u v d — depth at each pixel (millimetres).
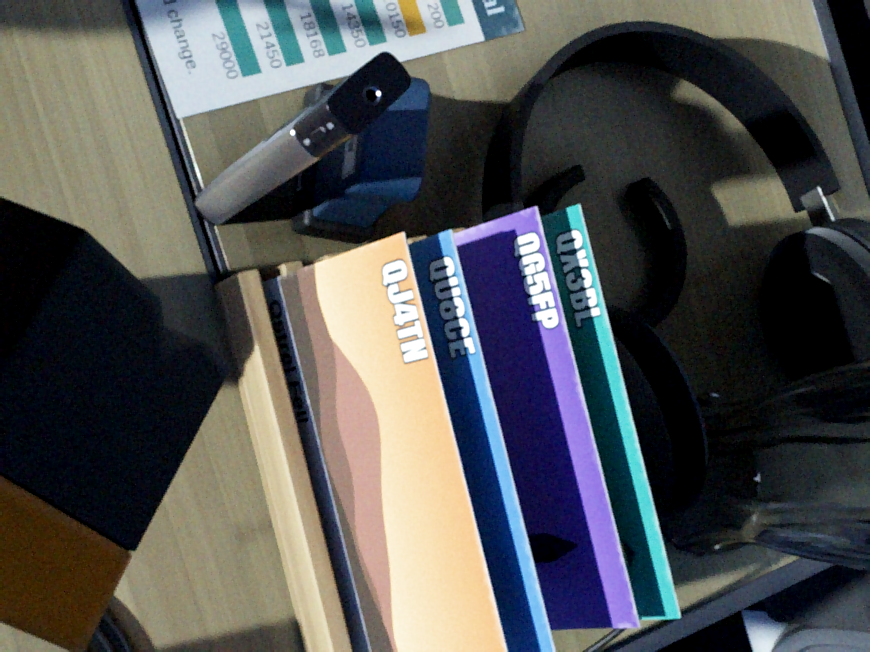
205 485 508
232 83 527
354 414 484
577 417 477
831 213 608
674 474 519
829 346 614
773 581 618
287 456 492
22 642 474
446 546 462
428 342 451
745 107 618
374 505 485
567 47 564
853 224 594
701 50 598
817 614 860
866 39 702
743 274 629
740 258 629
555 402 483
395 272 456
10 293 55
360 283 469
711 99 630
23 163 490
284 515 504
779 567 621
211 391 68
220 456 512
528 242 479
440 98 568
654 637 588
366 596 498
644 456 510
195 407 67
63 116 498
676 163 618
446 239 460
